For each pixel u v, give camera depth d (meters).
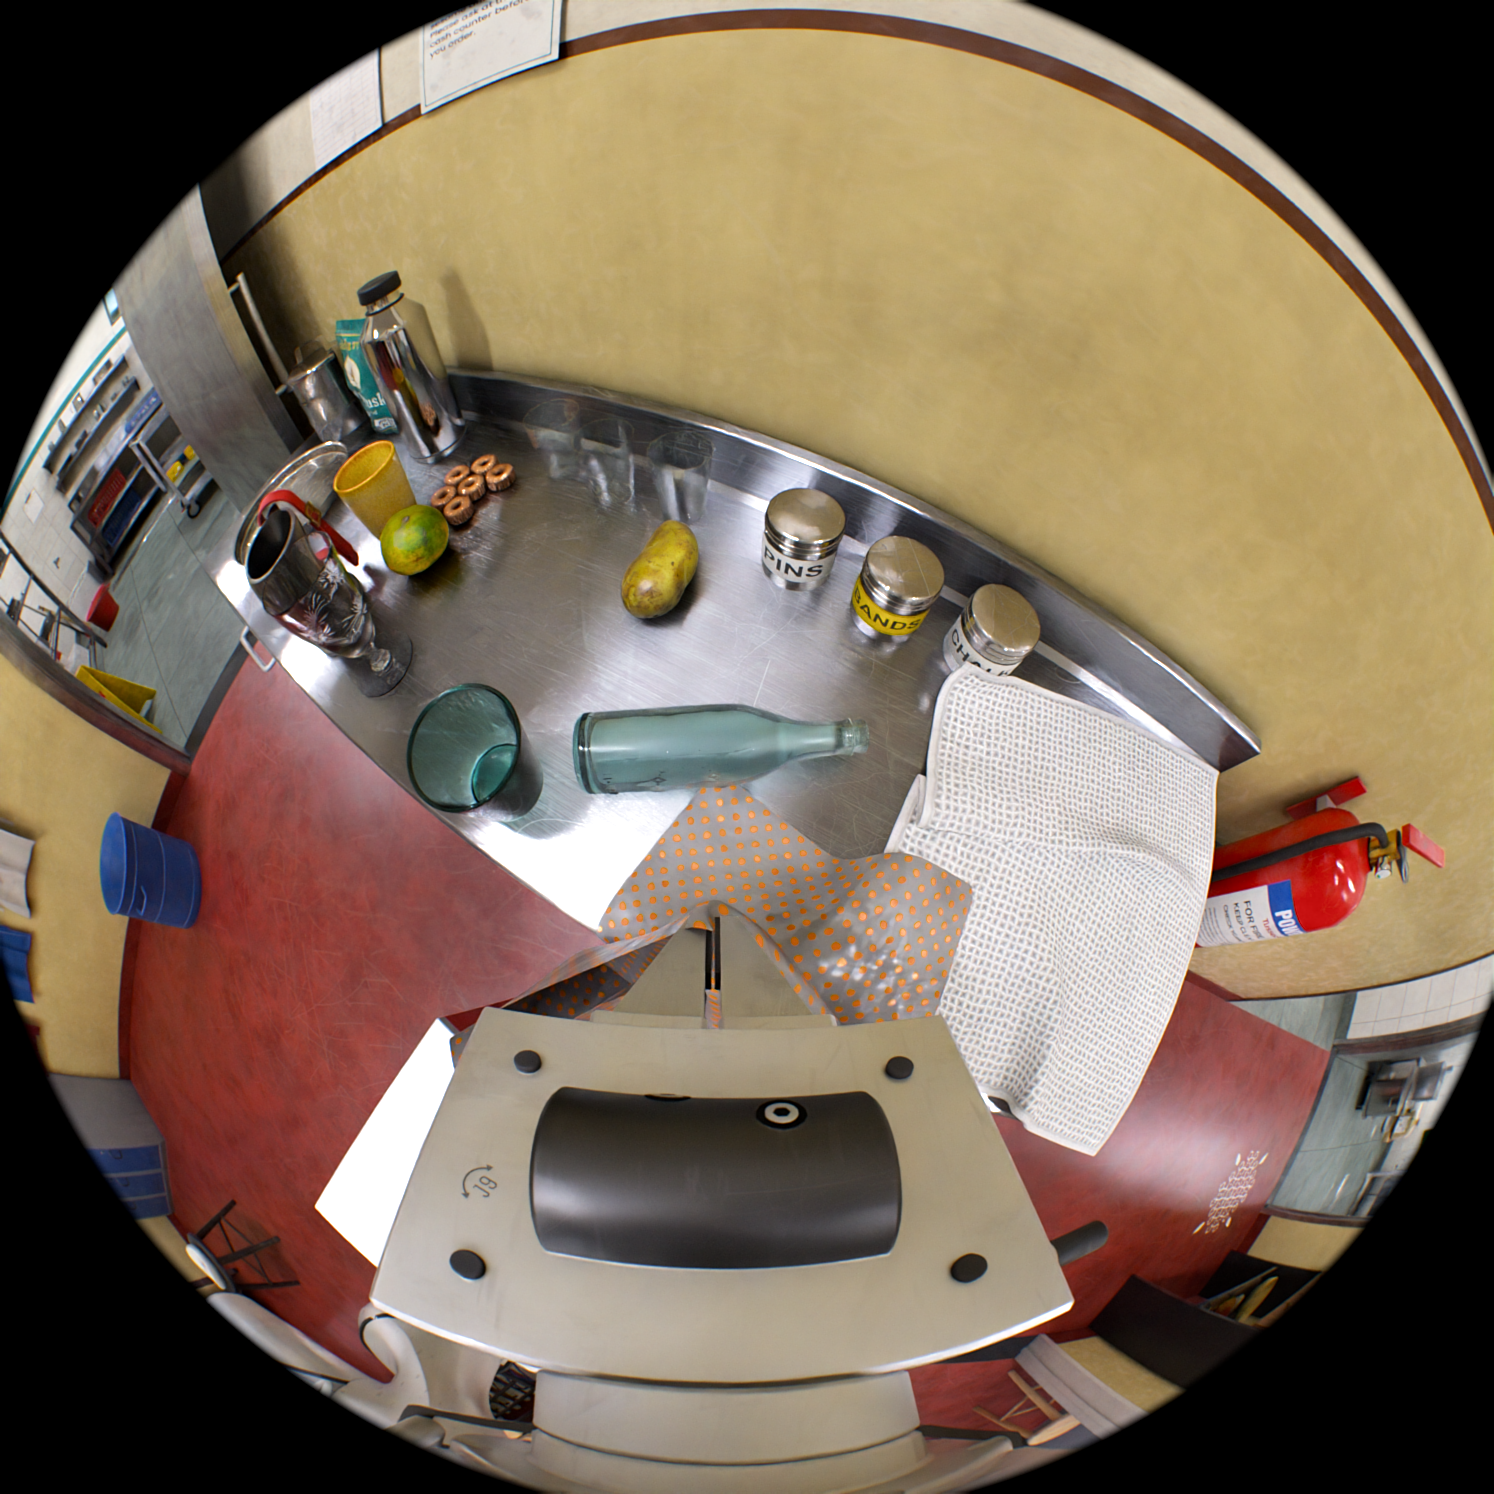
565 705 0.429
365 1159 0.298
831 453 0.448
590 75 0.112
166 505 1.745
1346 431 0.111
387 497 0.421
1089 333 0.218
